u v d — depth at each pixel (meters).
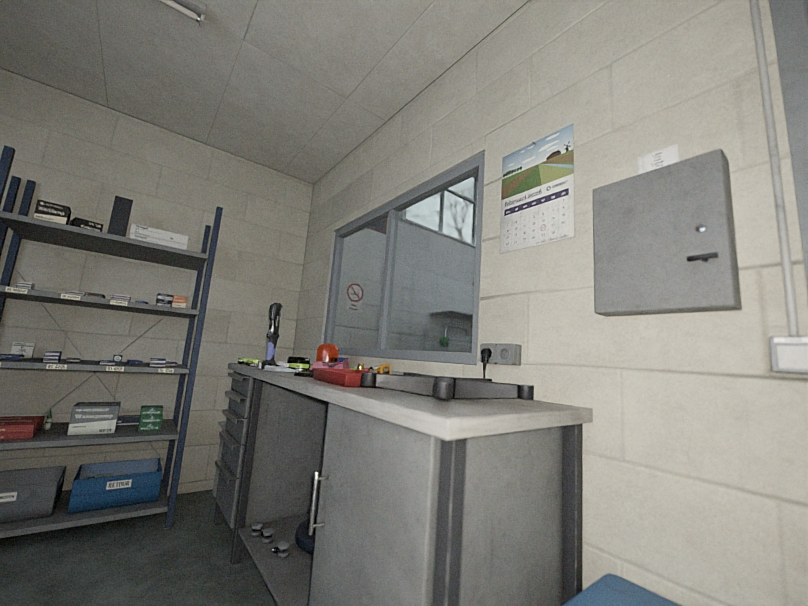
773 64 0.809
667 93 0.984
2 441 1.617
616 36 1.130
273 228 2.970
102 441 1.809
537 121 1.331
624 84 1.086
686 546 0.802
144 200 2.420
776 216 0.756
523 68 1.427
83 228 1.832
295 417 1.955
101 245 2.044
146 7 1.601
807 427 0.685
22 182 2.047
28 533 1.614
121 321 2.289
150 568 1.586
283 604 1.203
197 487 2.476
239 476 1.754
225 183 2.760
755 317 0.772
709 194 0.808
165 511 1.949
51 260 2.102
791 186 0.756
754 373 0.759
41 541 1.713
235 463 1.805
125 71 2.001
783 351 0.693
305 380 1.277
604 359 1.011
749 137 0.826
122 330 2.289
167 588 1.466
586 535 0.975
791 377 0.715
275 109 2.249
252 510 1.777
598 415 1.001
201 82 2.054
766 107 0.792
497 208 1.424
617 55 1.118
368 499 0.846
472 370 1.396
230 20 1.645
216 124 2.442
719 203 0.791
